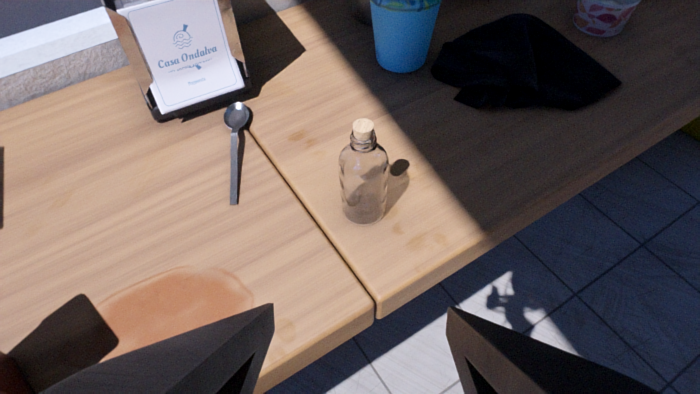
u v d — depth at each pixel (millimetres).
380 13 476
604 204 1548
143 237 402
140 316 356
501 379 99
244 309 358
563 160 443
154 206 423
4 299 368
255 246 393
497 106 484
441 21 597
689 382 1188
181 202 425
